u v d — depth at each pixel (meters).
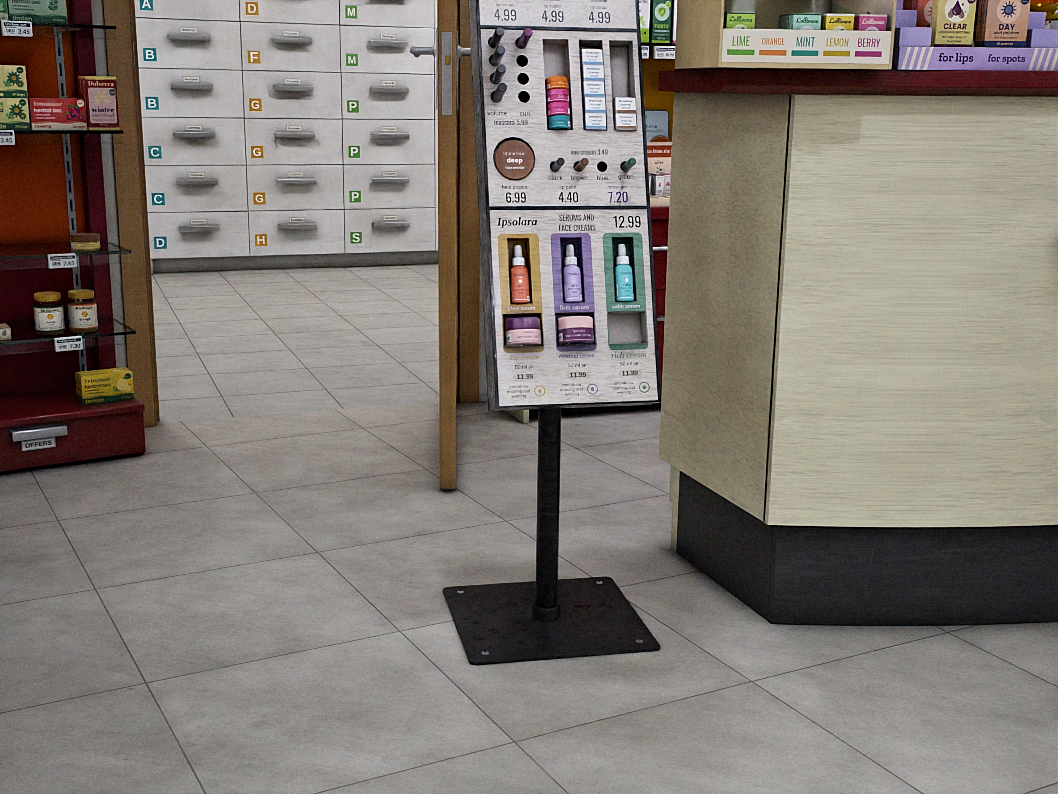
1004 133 2.158
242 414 3.817
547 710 2.039
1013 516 2.329
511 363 2.057
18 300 3.410
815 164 2.162
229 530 2.833
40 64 3.320
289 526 2.863
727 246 2.386
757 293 2.295
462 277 3.890
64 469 3.258
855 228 2.186
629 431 3.693
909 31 2.075
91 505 2.987
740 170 2.322
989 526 2.329
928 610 2.378
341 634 2.308
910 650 2.281
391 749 1.914
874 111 2.140
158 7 6.230
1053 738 1.984
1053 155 2.176
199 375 4.311
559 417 2.284
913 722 2.023
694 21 2.134
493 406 2.064
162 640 2.275
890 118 2.143
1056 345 2.259
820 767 1.884
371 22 6.597
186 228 6.477
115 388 3.350
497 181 2.077
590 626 2.343
